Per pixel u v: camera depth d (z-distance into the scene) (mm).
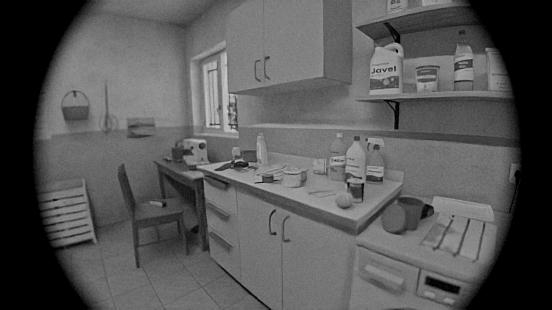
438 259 553
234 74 1595
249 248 1305
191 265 1787
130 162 2578
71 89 2031
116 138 2437
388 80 974
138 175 2661
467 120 892
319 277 926
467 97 735
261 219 1178
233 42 1558
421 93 830
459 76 783
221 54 2543
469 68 753
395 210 729
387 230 740
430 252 590
